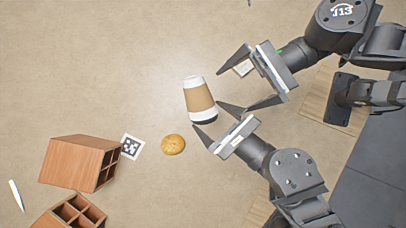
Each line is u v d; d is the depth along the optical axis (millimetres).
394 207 1335
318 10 262
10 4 665
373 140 1352
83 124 650
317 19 261
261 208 630
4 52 659
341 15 254
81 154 517
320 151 646
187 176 643
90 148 518
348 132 640
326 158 645
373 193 1338
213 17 663
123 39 660
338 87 635
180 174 644
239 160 645
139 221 638
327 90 645
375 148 1350
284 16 663
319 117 641
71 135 595
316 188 269
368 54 299
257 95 653
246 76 656
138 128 649
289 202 289
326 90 645
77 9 664
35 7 665
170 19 663
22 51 659
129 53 659
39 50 659
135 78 655
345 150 646
